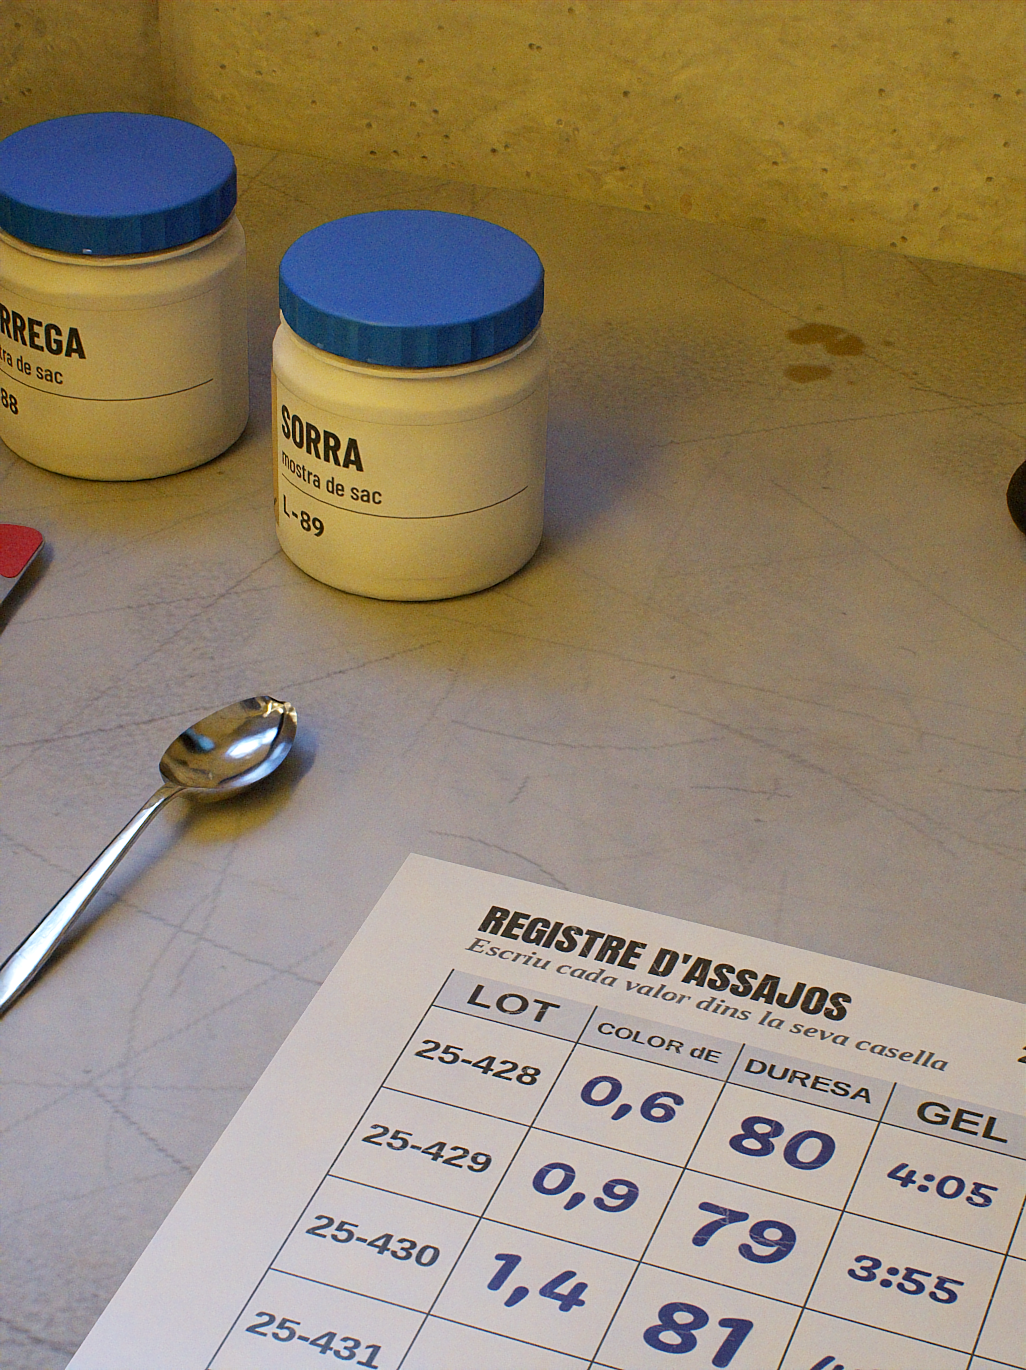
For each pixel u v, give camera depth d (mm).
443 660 817
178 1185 651
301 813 760
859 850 753
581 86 1057
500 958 714
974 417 934
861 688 812
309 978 708
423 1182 652
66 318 857
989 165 1026
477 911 728
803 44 1024
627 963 713
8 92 1131
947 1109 675
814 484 898
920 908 735
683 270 1010
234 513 876
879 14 1010
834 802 770
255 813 759
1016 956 721
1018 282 1009
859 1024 698
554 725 794
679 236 1031
